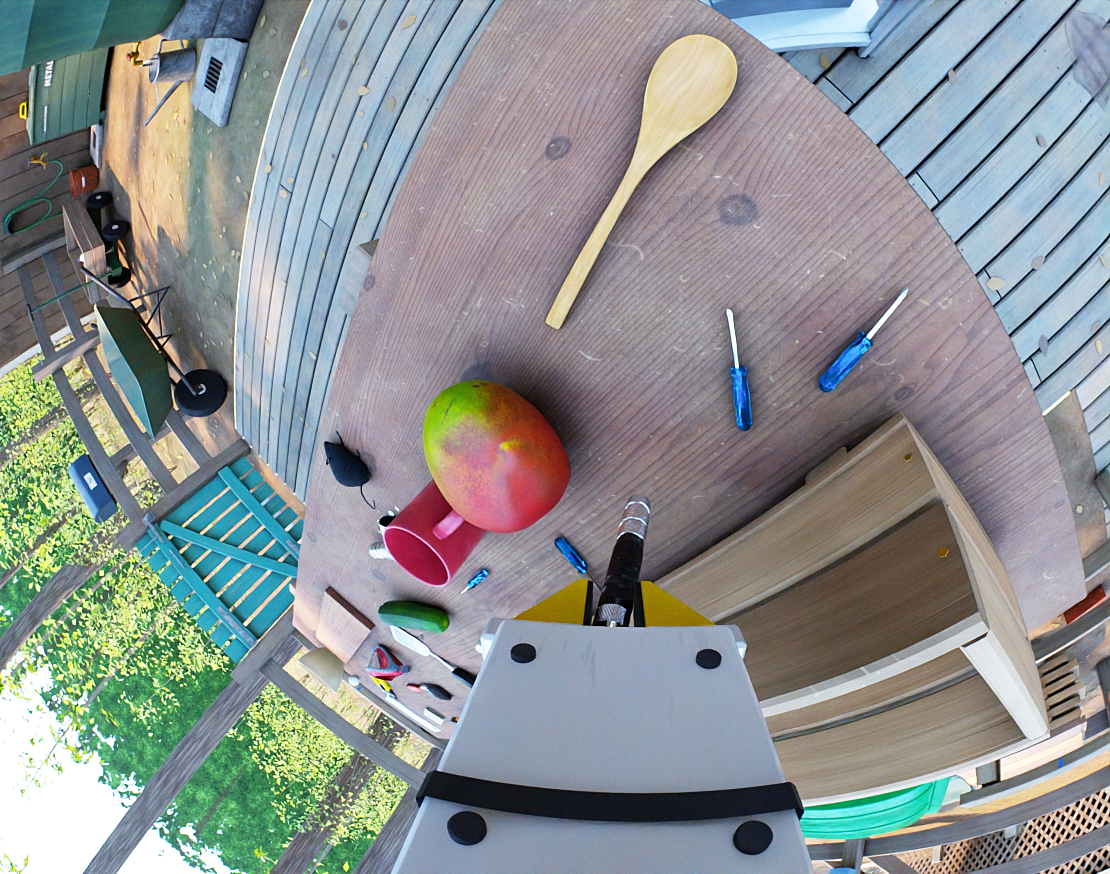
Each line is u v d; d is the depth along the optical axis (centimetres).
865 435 26.2
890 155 62.3
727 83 17.9
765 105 18.4
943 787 48.5
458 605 62.9
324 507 64.8
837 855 141.4
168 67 92.7
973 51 38.0
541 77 21.9
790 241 22.2
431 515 38.9
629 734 6.9
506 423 28.3
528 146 25.0
